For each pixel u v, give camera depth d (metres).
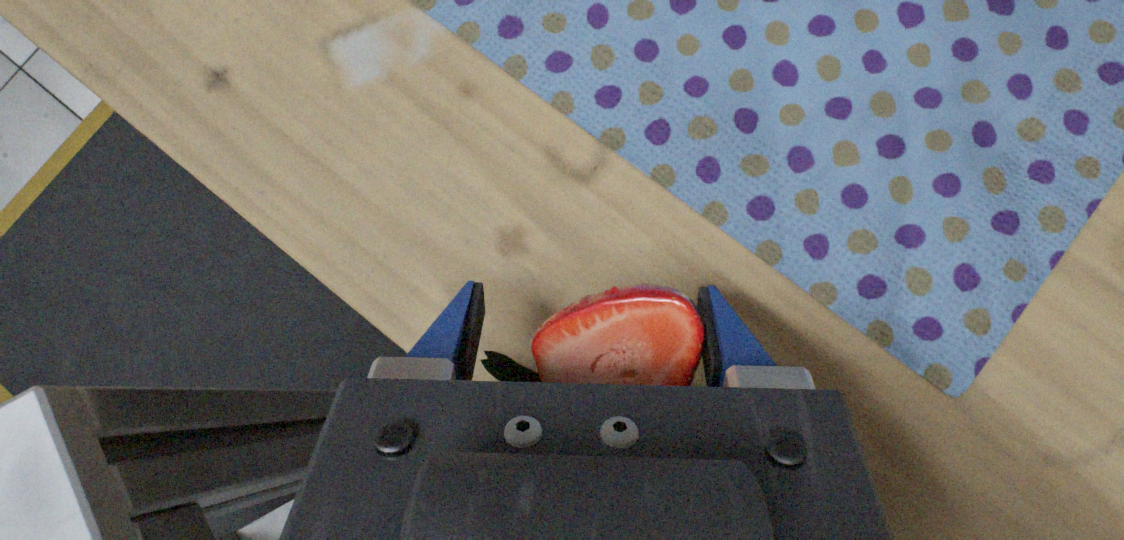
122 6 0.242
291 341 1.110
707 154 0.222
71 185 1.172
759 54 0.227
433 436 0.116
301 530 0.103
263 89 0.234
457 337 0.157
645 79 0.227
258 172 0.230
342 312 1.113
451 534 0.084
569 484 0.090
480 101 0.230
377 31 0.236
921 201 0.216
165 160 1.171
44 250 1.156
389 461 0.112
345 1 0.238
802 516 0.104
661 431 0.116
